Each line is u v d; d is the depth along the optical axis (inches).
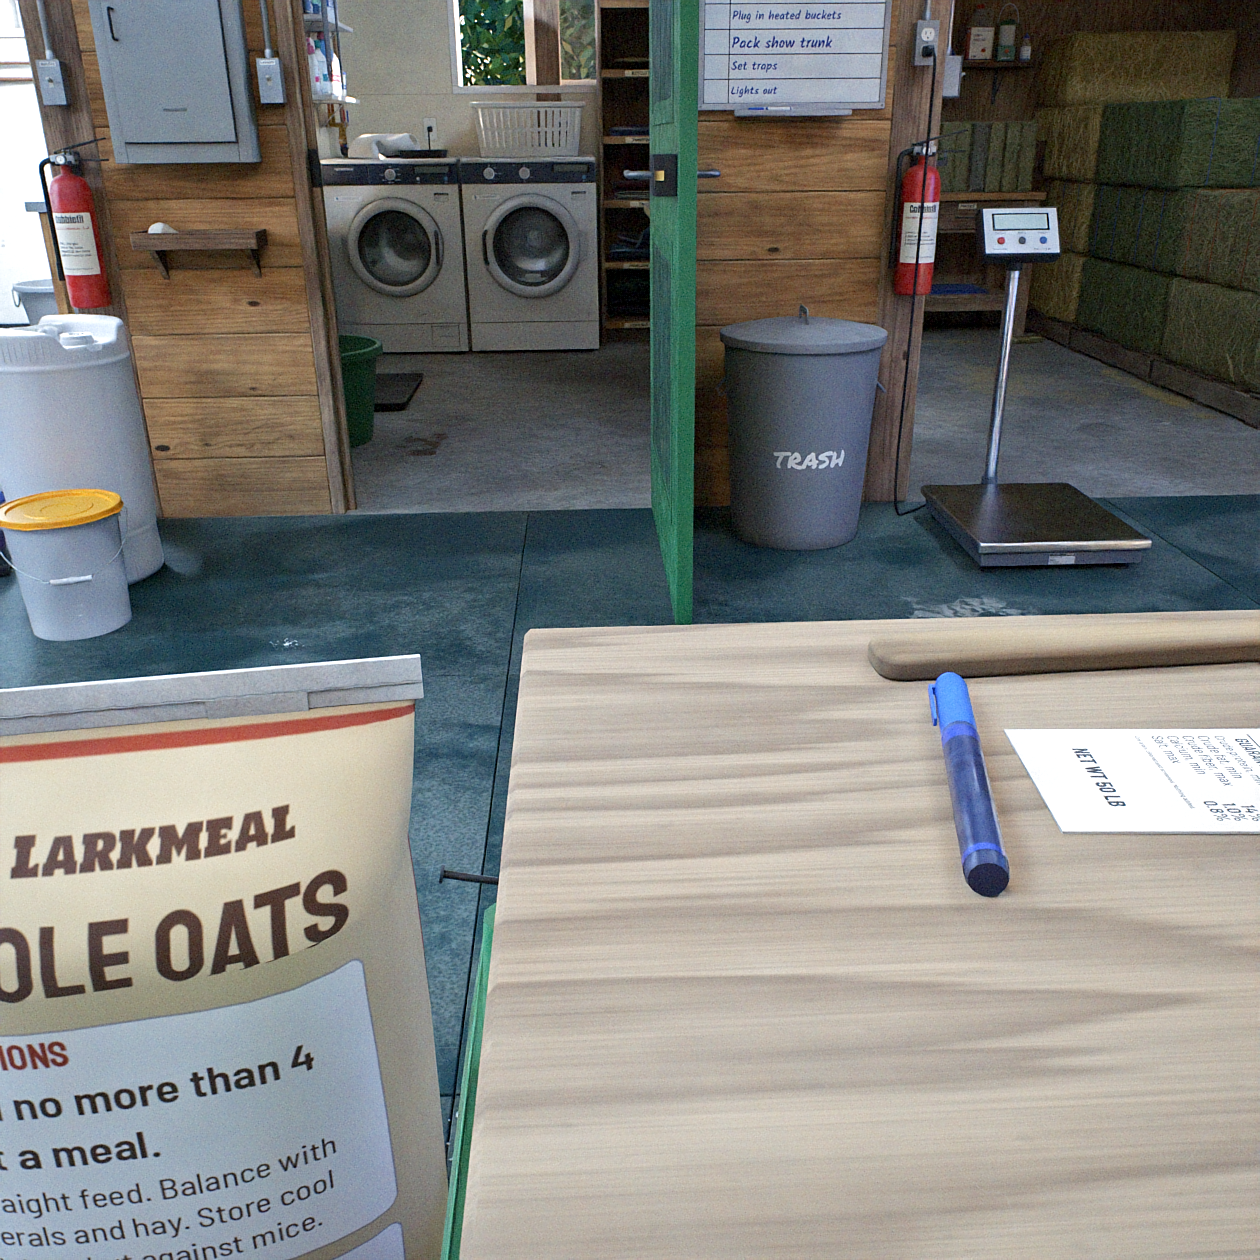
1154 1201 9.66
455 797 79.97
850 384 119.74
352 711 32.82
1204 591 114.57
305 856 30.17
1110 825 14.83
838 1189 9.80
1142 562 122.48
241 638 105.94
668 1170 9.99
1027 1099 10.69
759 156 127.08
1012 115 261.71
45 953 28.08
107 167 124.45
